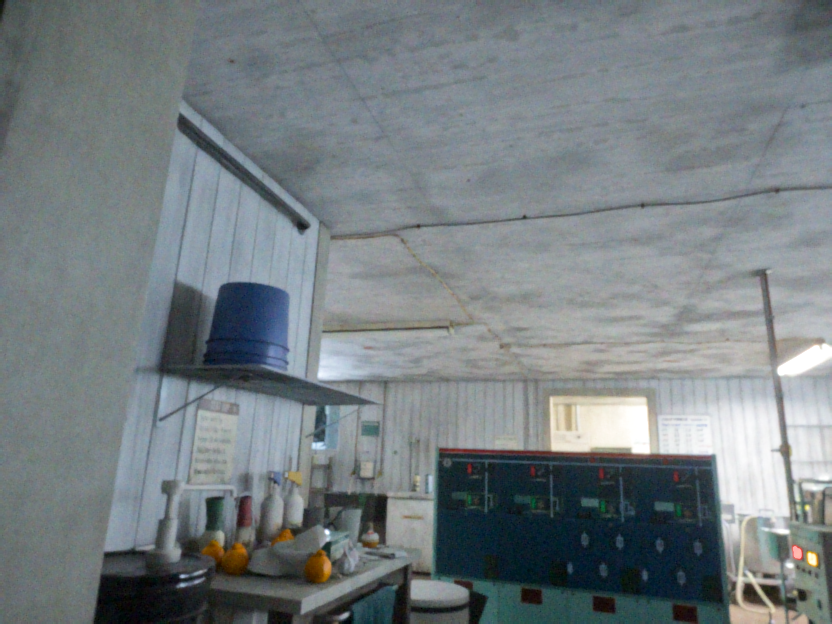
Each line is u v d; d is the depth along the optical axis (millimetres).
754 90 1556
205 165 1792
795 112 1642
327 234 2597
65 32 612
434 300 3705
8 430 534
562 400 8796
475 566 2715
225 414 1829
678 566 2403
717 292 3305
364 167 2067
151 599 1009
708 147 1843
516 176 2084
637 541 2486
